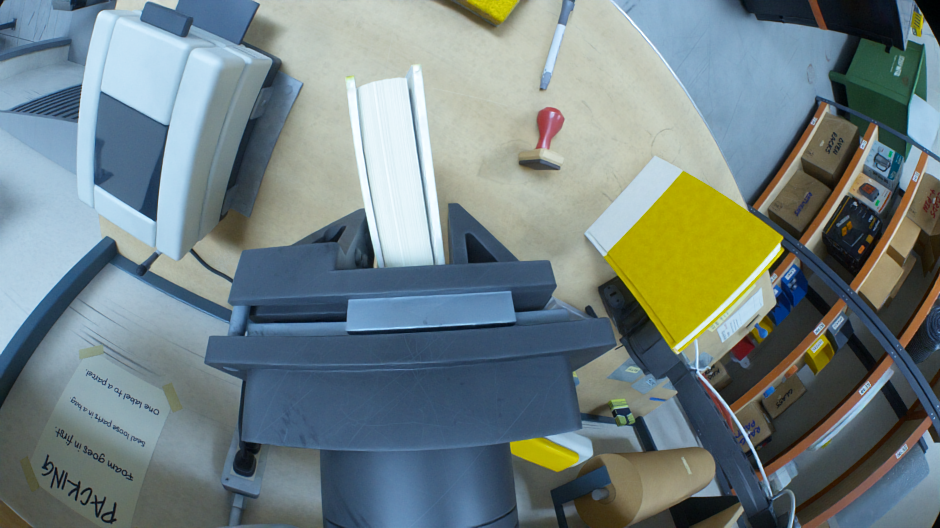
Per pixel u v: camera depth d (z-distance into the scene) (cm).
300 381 6.1
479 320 6.9
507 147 36.2
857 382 73.2
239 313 6.9
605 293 50.1
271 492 32.0
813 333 88.7
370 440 5.6
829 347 81.9
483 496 5.8
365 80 29.2
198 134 18.6
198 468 27.4
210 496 25.8
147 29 11.0
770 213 137.3
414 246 11.5
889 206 58.6
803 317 124.9
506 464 6.9
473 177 38.4
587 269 50.2
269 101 28.1
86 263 27.0
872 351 68.2
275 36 23.7
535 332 6.6
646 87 31.3
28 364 13.1
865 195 68.6
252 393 5.8
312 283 6.9
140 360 30.5
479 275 7.2
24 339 12.4
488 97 32.1
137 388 27.6
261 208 36.9
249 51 20.5
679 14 80.8
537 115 33.8
